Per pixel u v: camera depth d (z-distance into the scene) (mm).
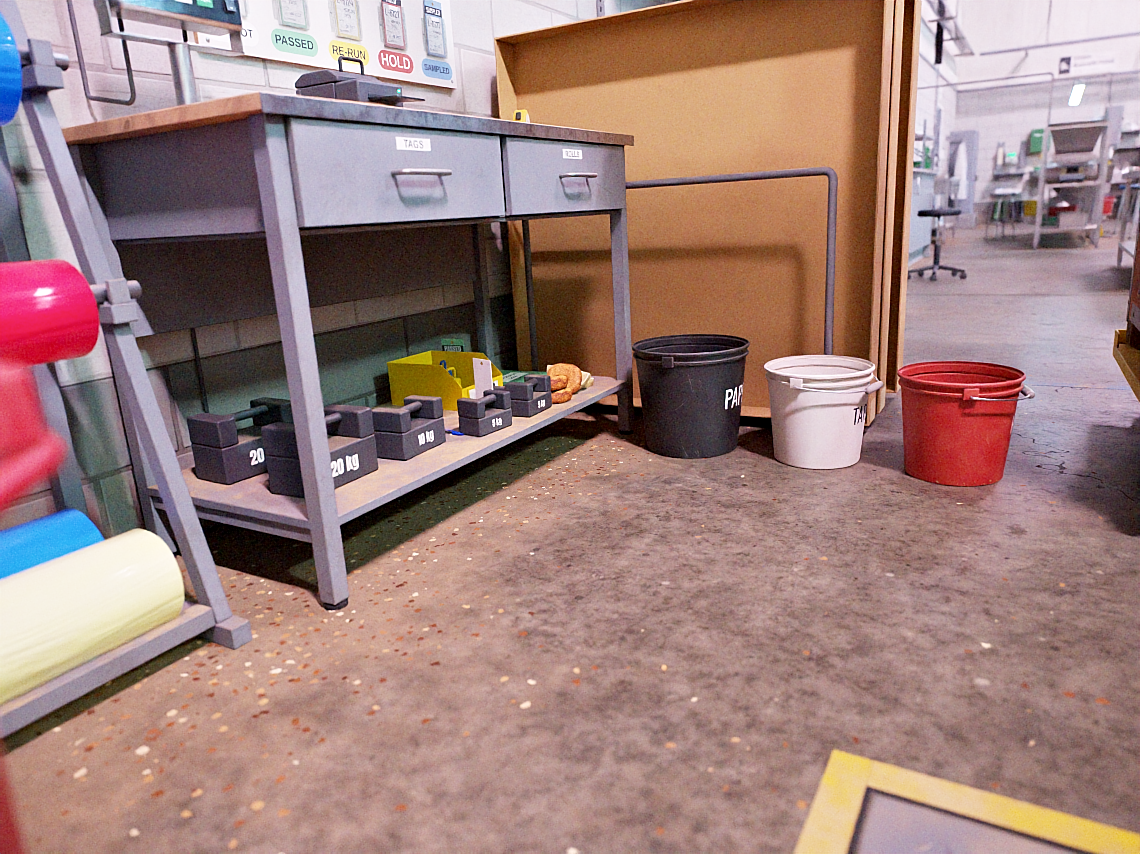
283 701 1231
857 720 1108
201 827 980
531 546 1752
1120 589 1421
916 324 4382
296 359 1387
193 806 1017
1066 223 8842
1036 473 2016
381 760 1083
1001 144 15893
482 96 2761
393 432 1804
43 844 967
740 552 1661
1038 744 1040
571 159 2089
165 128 1410
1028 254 8386
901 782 986
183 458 1890
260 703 1229
